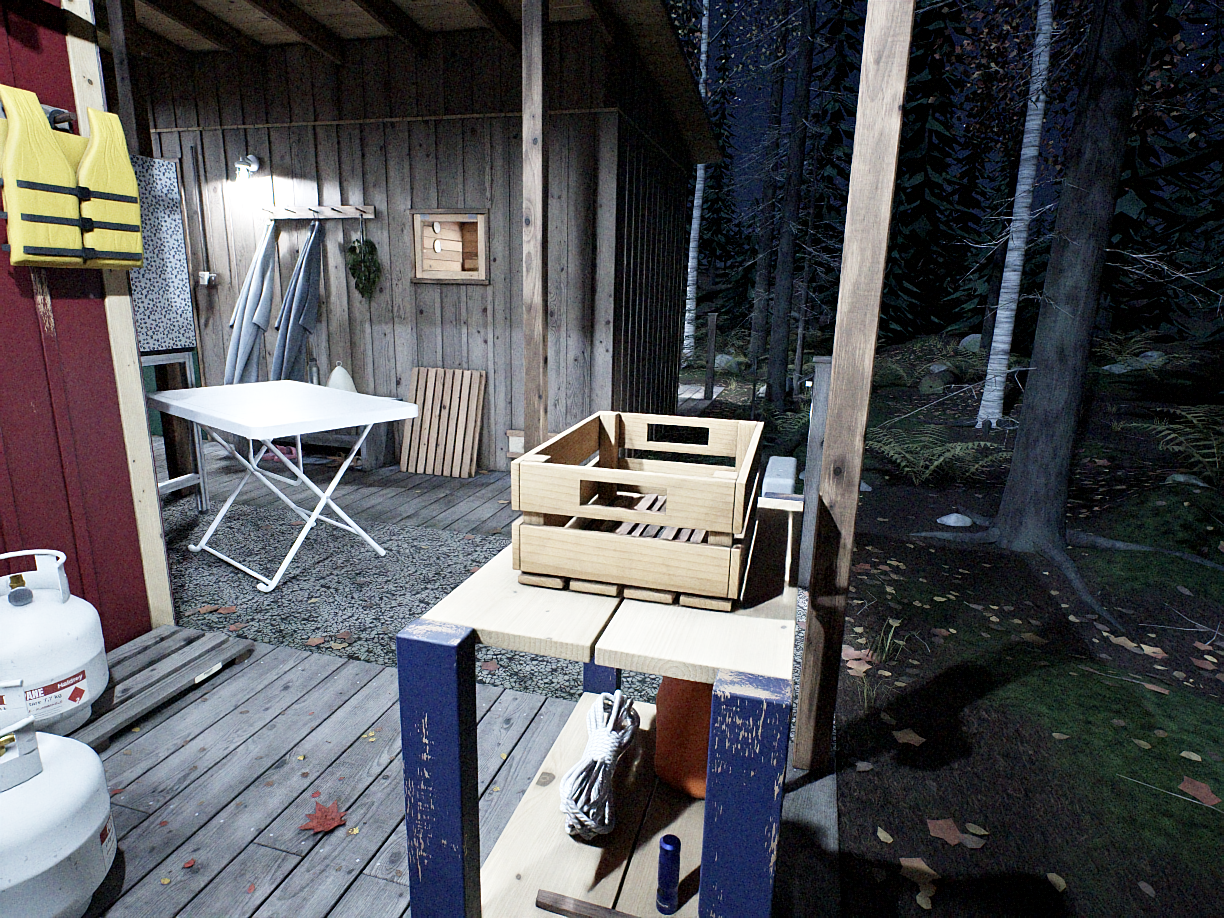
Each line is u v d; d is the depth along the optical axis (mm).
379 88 4425
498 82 4203
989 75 8284
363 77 4438
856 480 1650
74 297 2082
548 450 818
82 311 2108
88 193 1964
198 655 2268
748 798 590
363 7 3716
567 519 913
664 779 1039
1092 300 3277
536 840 942
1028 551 3526
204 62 4723
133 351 2270
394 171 4523
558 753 1119
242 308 4672
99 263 2043
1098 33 3081
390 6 3895
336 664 2318
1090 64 3125
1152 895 1542
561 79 4107
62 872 1277
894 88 1451
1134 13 3001
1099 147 3133
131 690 2058
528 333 3249
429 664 651
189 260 5102
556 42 4060
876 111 1469
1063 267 3291
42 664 1738
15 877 1218
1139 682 2302
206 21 4145
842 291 1566
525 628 672
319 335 4955
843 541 1691
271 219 4842
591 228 4245
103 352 2182
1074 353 3331
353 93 4481
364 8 3726
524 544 752
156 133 4943
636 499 1091
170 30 4428
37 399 2007
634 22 3997
